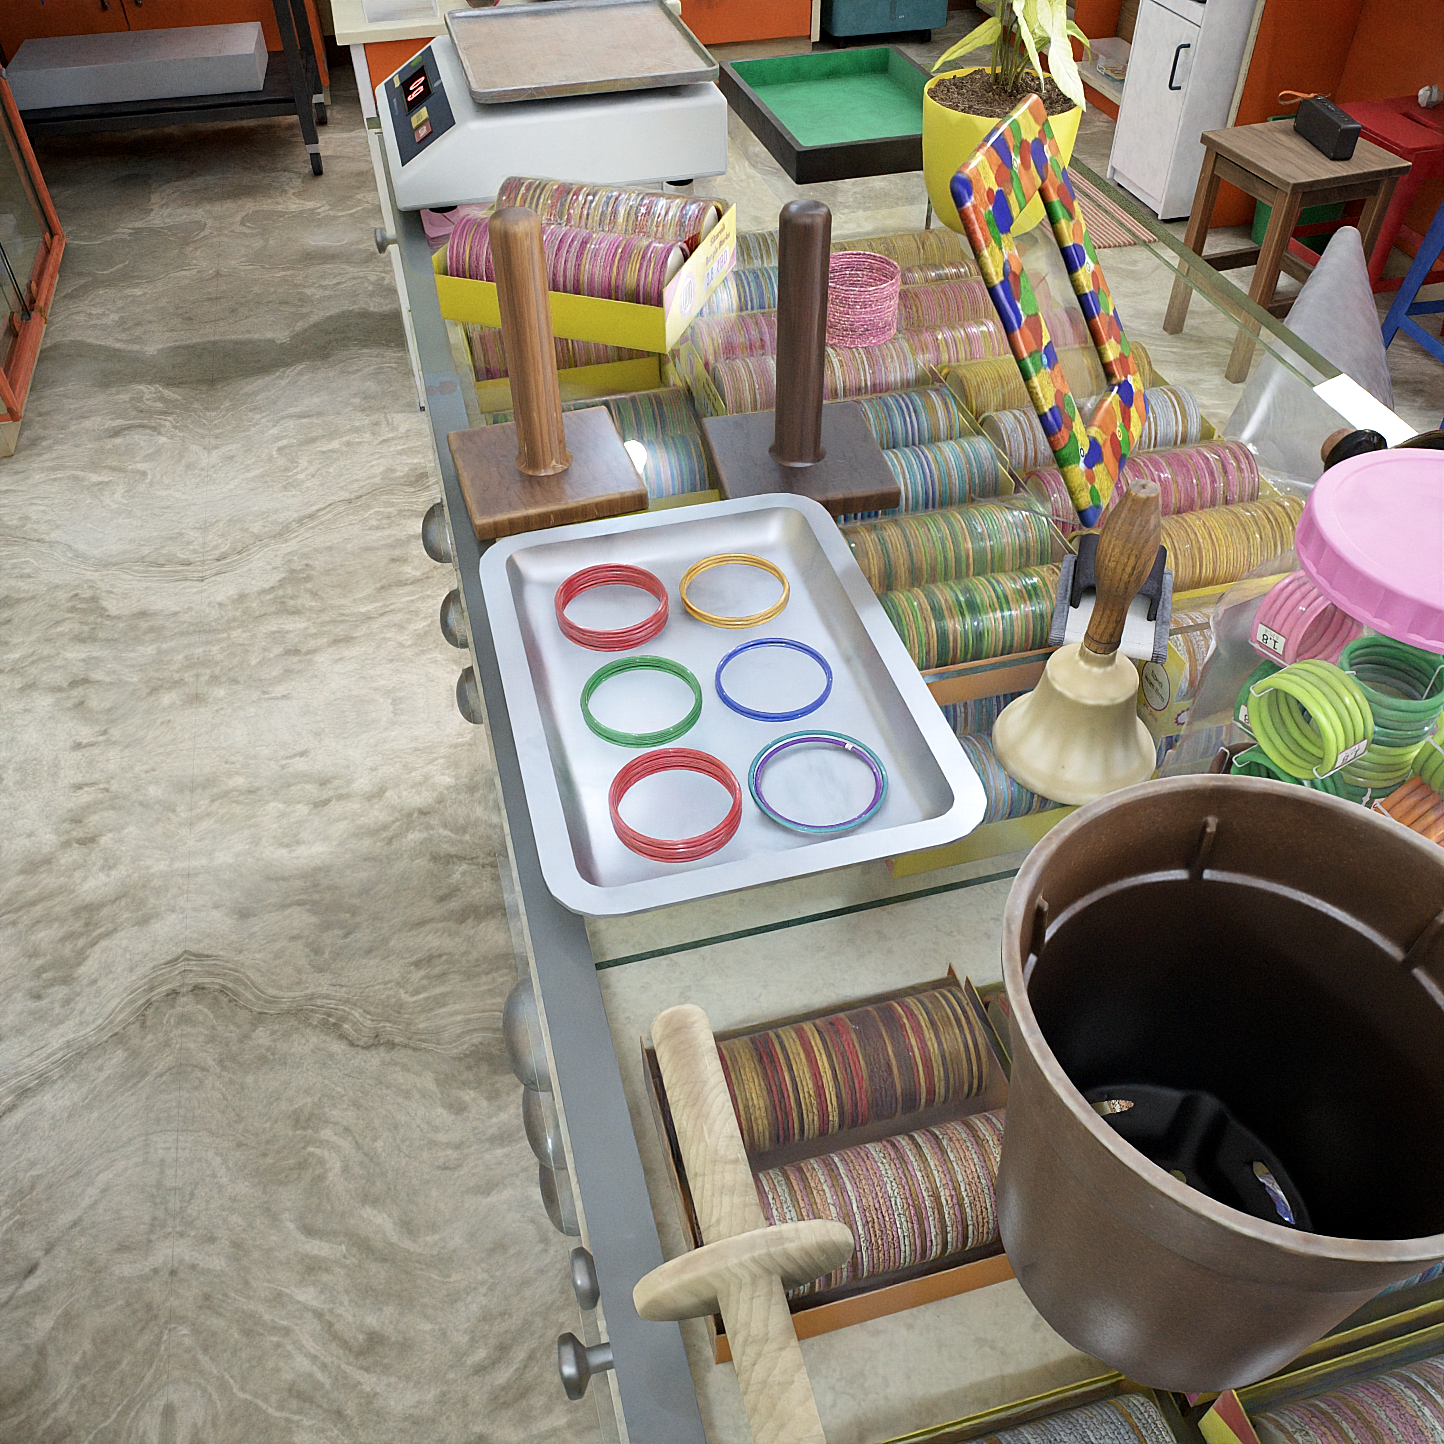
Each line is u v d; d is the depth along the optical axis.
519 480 0.799
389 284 3.180
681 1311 0.428
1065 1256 0.401
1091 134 3.895
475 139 1.080
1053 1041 0.472
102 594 2.291
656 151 1.127
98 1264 1.421
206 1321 1.376
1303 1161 0.475
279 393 2.798
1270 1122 0.486
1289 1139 0.480
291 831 1.882
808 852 0.573
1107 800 0.411
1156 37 3.251
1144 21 3.288
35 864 1.839
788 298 0.736
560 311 0.952
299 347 2.949
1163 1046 0.495
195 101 3.528
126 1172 1.500
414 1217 1.459
